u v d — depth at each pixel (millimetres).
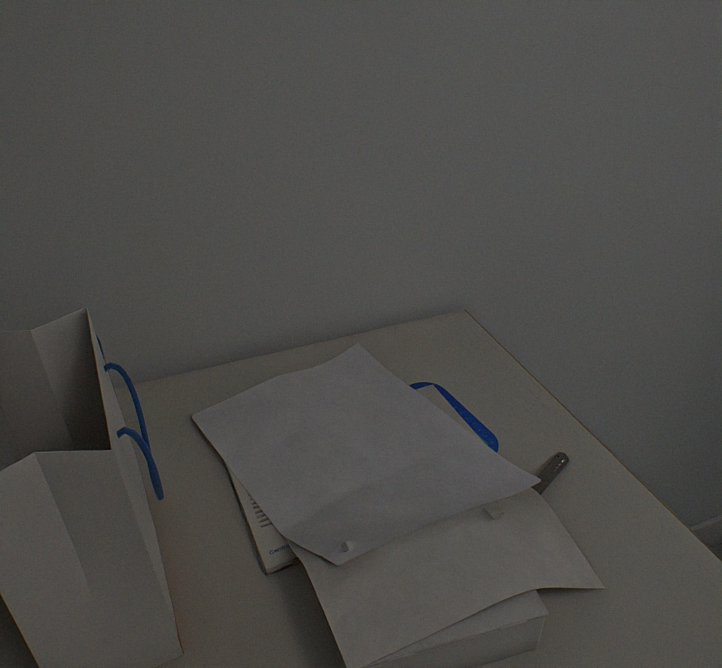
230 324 709
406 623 397
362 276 743
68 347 440
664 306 992
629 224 867
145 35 530
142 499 401
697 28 739
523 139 728
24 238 578
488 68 665
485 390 668
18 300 605
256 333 729
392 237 730
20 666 422
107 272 624
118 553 363
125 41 527
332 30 585
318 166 650
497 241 793
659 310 993
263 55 574
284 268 698
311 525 499
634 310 969
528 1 643
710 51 764
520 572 428
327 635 438
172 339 691
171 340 691
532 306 879
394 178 691
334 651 428
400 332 766
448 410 637
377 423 617
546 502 517
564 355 962
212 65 562
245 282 688
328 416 620
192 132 585
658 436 1195
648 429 1168
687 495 1373
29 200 563
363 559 436
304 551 462
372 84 626
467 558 435
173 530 516
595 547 498
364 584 420
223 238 652
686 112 800
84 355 452
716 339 1097
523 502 510
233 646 432
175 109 569
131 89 547
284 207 660
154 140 576
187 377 693
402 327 775
